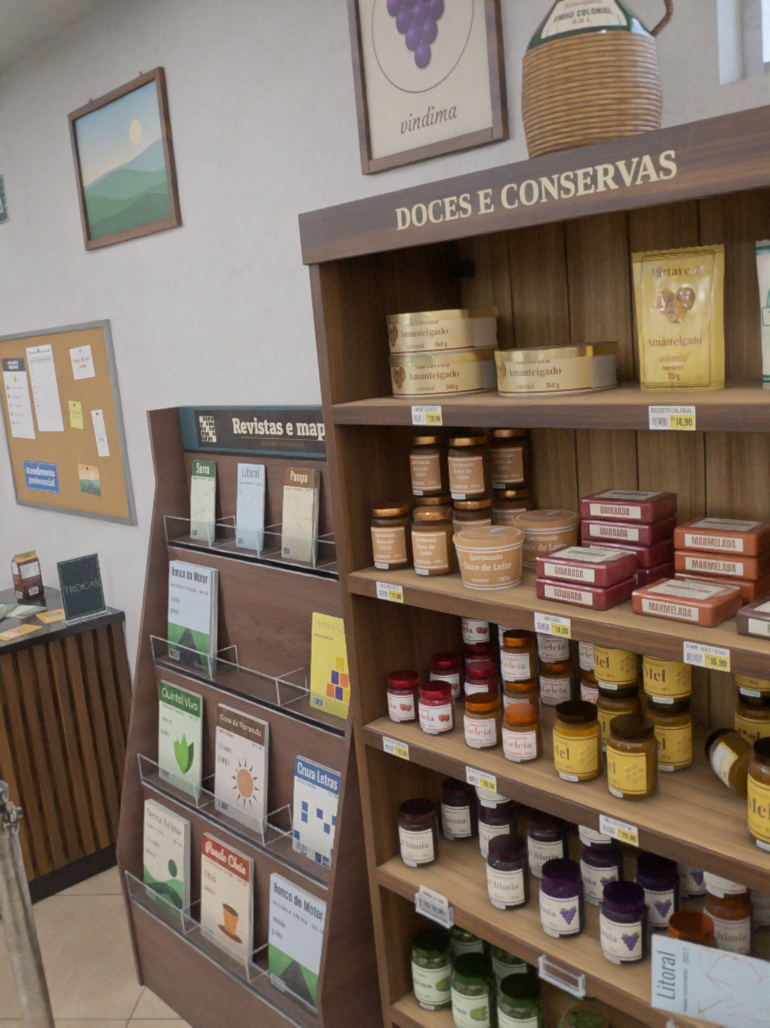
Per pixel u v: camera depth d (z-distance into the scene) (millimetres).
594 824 1371
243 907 2263
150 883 2579
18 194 3193
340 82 1980
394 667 1781
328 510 2209
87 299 2974
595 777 1464
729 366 1452
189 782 2491
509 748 1531
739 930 1416
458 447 1672
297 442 2243
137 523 3020
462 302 1818
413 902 1874
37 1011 1967
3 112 3160
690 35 1420
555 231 1633
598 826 1367
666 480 1572
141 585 3084
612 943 1448
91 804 3216
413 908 1876
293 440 2253
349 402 1624
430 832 1761
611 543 1452
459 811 1832
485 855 1775
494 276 1749
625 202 1132
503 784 1493
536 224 1233
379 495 1717
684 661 1207
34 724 3039
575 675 1796
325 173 2068
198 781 2458
